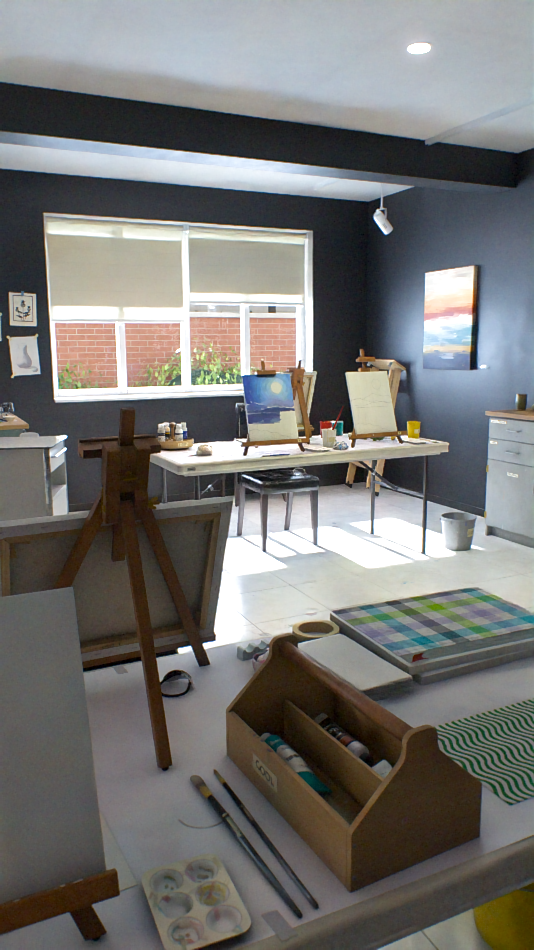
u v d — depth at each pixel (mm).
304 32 3170
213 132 4229
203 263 6417
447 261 5963
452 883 857
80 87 3814
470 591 1735
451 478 6144
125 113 4003
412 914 840
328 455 4287
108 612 1296
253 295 6664
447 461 6173
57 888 728
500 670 1399
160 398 6295
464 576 4336
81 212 5806
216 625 3607
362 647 1445
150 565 1285
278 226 6547
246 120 4303
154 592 1320
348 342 7043
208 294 6478
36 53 3370
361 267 6977
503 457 5007
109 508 1125
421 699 1287
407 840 864
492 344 5579
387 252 6693
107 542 1221
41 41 3239
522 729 1181
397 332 6657
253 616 3724
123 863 882
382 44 3304
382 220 5357
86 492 6170
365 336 7115
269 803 998
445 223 5946
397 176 4835
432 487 6385
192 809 987
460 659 1385
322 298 6849
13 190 5569
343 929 794
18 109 3773
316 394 6980
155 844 918
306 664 1058
